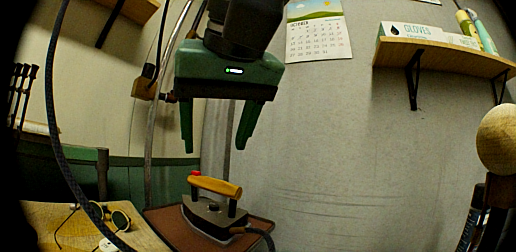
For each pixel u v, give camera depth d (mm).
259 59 140
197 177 336
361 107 437
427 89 333
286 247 455
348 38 477
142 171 423
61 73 142
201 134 712
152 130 403
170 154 547
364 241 348
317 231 425
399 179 345
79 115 216
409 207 307
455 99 270
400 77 384
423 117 334
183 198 339
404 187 332
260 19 55
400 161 354
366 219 366
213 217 277
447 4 252
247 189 563
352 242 365
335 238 394
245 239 276
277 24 57
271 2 55
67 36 128
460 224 171
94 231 103
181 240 221
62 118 160
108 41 273
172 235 227
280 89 571
